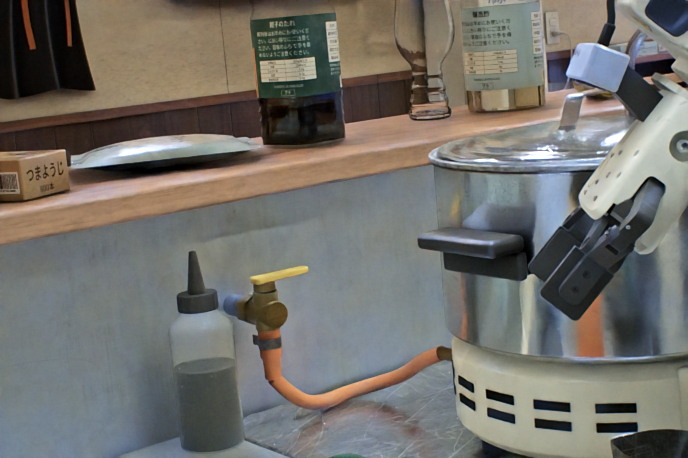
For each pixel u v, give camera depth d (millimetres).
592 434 1022
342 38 4289
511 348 1042
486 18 1670
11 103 3601
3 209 1158
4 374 1166
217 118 4015
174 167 1379
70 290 1200
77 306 1205
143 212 1218
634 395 1009
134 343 1245
